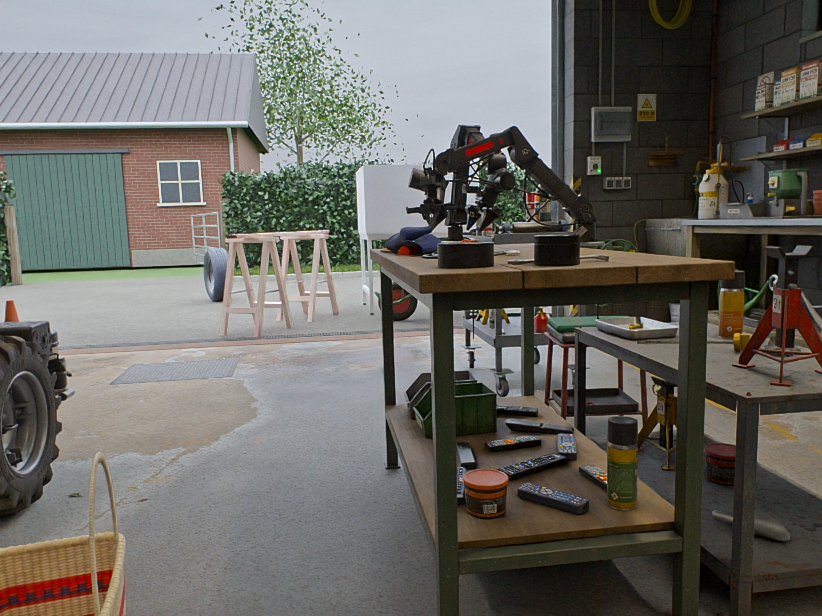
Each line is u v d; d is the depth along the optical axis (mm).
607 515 1432
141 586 1643
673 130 4999
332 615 1498
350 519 1981
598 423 2827
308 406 3224
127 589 1631
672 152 4863
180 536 1903
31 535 1937
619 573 1638
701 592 1546
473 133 2366
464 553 1323
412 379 3712
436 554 1317
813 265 4037
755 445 1338
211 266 7996
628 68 4887
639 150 4982
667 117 4979
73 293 9480
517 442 1863
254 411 3164
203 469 2425
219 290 7678
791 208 3527
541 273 1203
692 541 1363
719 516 1595
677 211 5088
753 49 4499
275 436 2780
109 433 2888
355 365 4121
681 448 1351
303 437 2756
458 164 2002
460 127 2390
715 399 1428
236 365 4217
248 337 5287
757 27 4440
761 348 1715
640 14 4848
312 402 3294
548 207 3444
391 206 6226
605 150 4944
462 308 1231
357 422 2942
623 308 5129
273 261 5491
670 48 4913
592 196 4976
